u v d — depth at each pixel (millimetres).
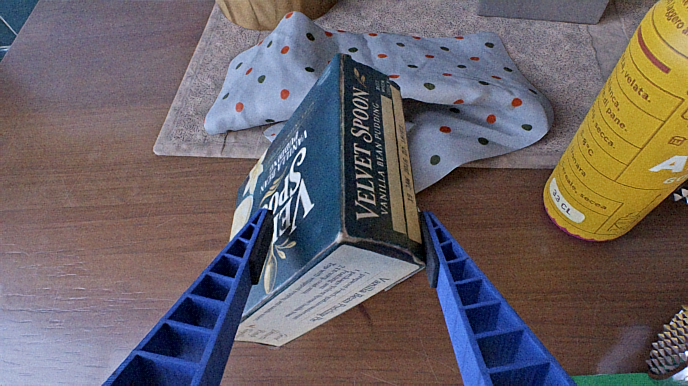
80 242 293
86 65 395
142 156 328
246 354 241
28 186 325
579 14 339
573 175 225
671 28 150
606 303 235
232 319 105
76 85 381
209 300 104
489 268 253
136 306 264
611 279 242
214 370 91
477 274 115
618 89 179
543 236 260
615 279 242
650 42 158
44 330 262
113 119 353
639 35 164
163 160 324
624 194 207
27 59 409
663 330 225
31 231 302
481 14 363
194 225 290
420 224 143
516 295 243
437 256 124
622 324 229
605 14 351
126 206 305
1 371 251
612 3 357
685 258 244
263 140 319
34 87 386
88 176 324
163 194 307
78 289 274
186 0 434
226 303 103
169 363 86
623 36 336
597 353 223
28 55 412
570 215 243
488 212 272
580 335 228
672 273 240
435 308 244
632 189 202
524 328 96
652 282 239
